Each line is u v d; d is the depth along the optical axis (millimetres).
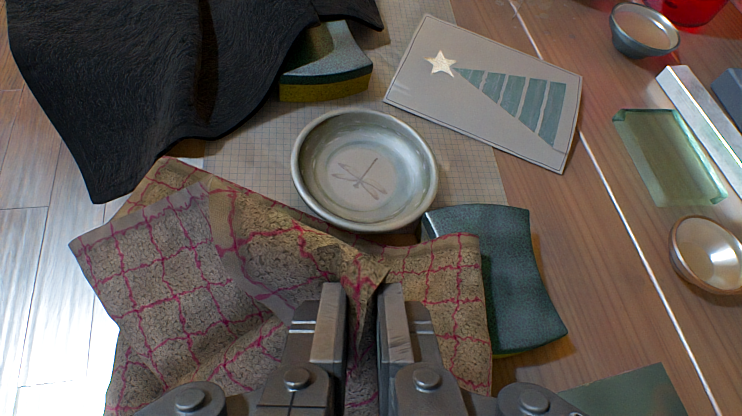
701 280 278
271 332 157
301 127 315
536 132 336
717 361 274
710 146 369
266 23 307
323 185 282
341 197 280
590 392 231
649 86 405
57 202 1040
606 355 265
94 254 206
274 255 123
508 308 240
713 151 367
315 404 76
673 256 291
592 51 418
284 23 300
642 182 342
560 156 332
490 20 416
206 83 316
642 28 424
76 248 211
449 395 78
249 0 319
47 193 1048
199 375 169
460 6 420
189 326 196
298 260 122
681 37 458
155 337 195
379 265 118
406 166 299
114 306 202
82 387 857
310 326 108
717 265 304
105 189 337
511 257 256
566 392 230
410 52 352
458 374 199
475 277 223
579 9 451
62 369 867
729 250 303
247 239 125
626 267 299
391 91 338
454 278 226
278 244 124
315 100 327
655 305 288
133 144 322
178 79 288
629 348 269
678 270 300
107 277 204
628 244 309
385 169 297
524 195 316
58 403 837
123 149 328
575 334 268
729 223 335
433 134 331
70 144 334
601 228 313
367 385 121
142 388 206
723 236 306
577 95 358
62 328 905
